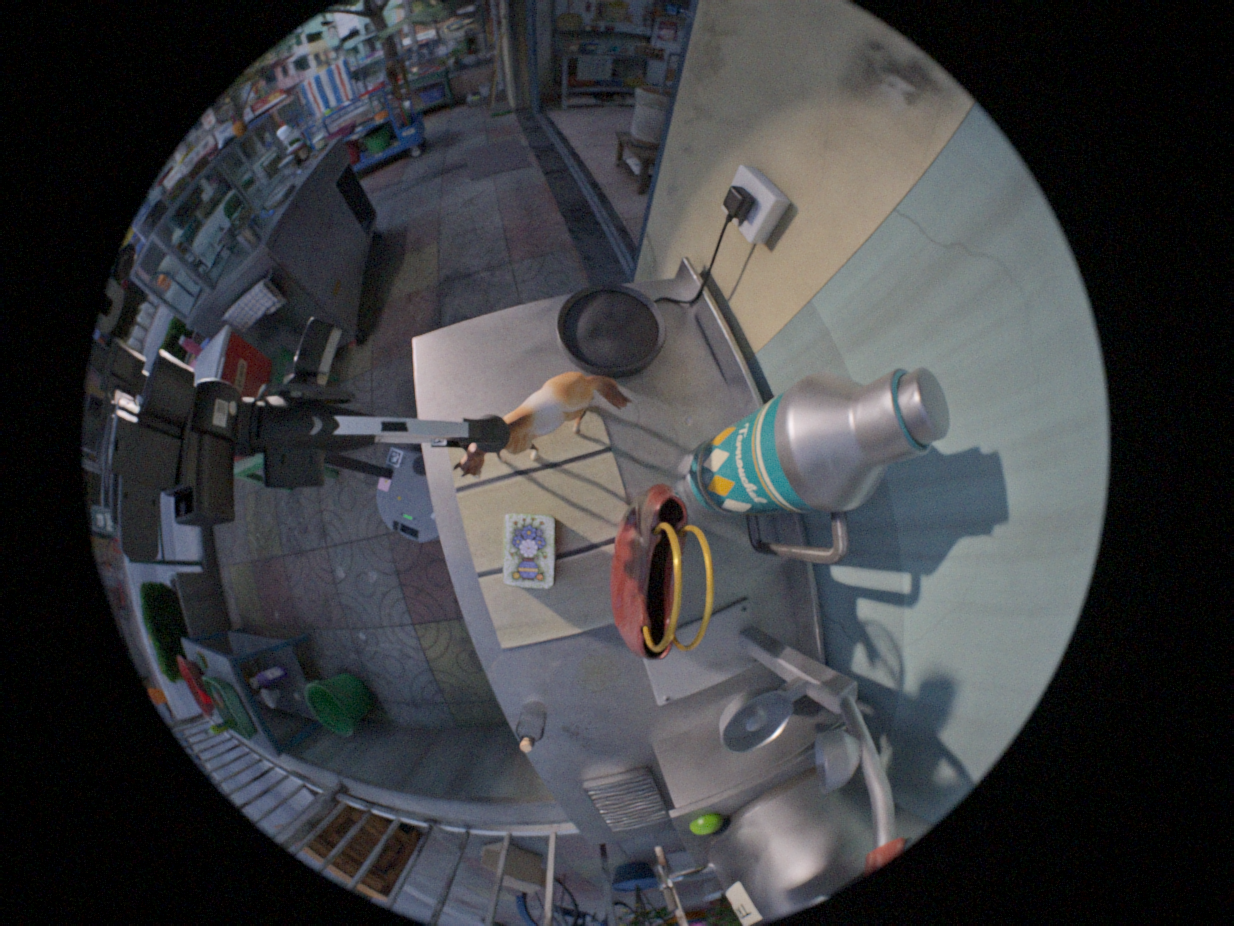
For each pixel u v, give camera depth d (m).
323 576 1.010
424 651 0.983
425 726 0.879
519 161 1.685
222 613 0.772
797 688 0.219
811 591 0.364
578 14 0.886
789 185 0.239
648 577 0.302
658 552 0.425
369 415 0.207
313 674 0.859
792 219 0.266
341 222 0.924
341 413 0.183
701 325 0.513
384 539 1.082
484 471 0.441
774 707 0.218
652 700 0.372
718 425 0.477
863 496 0.184
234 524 0.987
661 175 0.483
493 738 0.828
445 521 0.422
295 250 0.632
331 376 1.177
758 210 0.283
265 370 0.752
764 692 0.210
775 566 0.429
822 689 0.191
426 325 1.311
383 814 0.290
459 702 0.936
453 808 0.416
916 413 0.116
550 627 0.395
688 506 0.446
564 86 1.730
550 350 0.491
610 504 0.440
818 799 0.119
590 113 2.031
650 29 1.138
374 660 0.942
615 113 2.057
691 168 0.390
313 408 0.166
